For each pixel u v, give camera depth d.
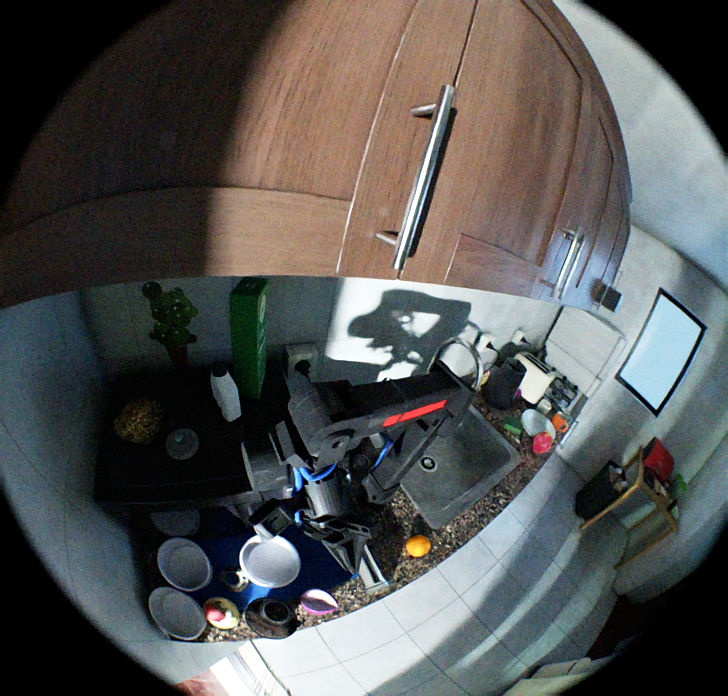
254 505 0.341
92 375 0.300
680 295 0.885
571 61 0.125
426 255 0.258
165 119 0.078
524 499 1.542
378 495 0.492
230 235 0.155
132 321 0.370
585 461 1.747
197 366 0.518
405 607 0.797
